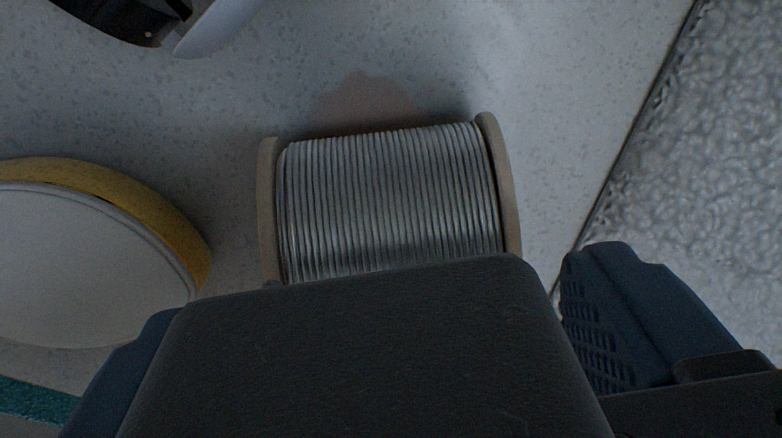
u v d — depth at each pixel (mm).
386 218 174
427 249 174
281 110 216
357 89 214
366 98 215
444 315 57
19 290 199
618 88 219
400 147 184
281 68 212
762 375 80
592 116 221
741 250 233
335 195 176
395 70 214
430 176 177
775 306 240
